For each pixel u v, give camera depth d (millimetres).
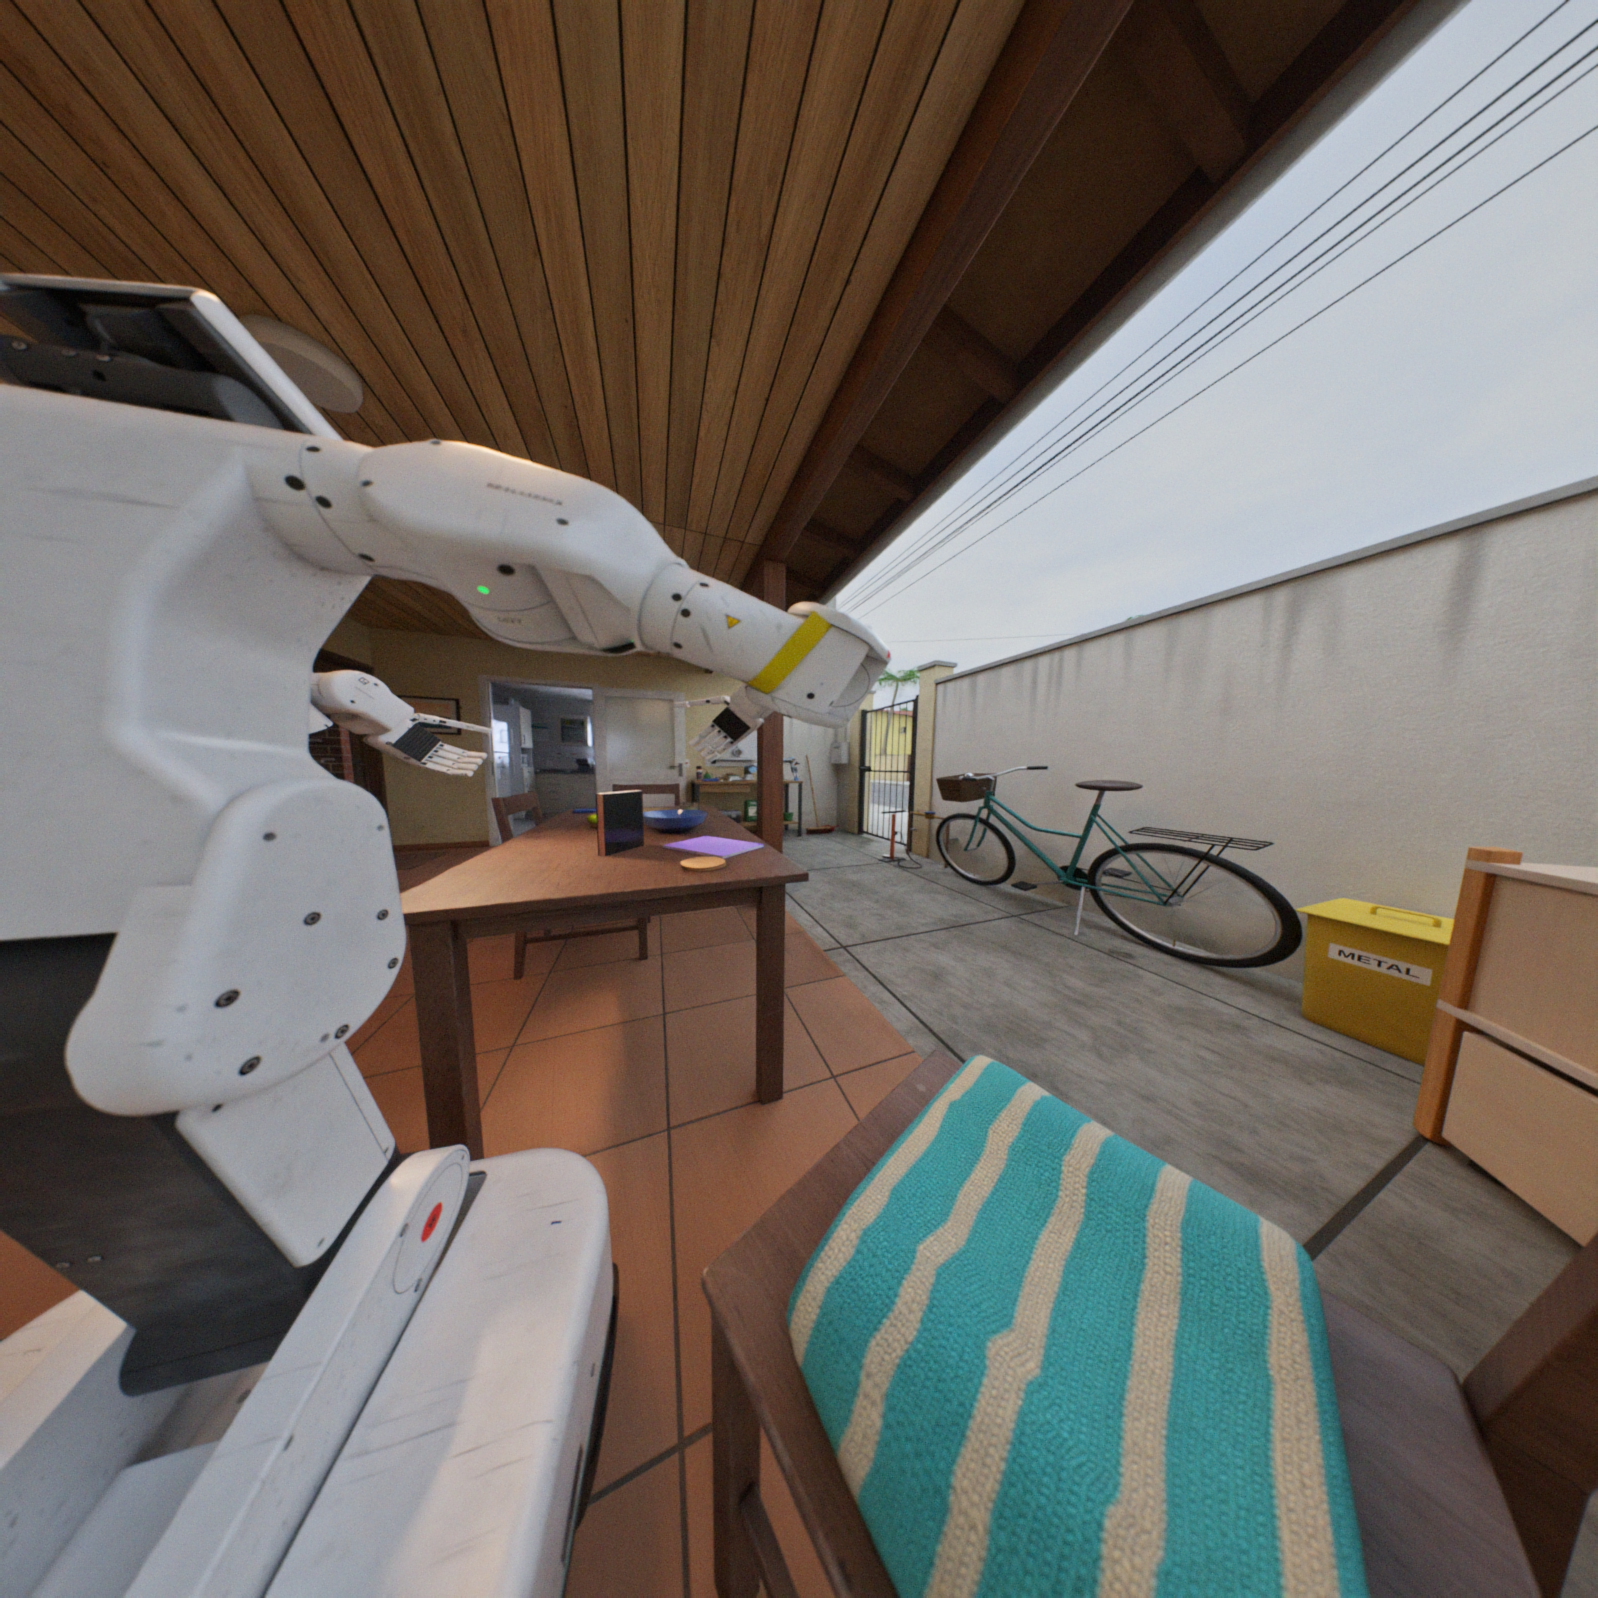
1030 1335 254
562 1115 845
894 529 1964
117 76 634
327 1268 314
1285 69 713
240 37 600
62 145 706
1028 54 566
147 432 217
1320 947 1149
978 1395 229
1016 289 1066
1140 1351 248
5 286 236
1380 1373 281
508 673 3550
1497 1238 635
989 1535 195
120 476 212
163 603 220
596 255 853
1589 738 957
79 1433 258
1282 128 721
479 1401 297
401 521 218
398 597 2606
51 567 204
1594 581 948
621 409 1221
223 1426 353
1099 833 2019
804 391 1159
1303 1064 1007
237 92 649
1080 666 2089
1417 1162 758
